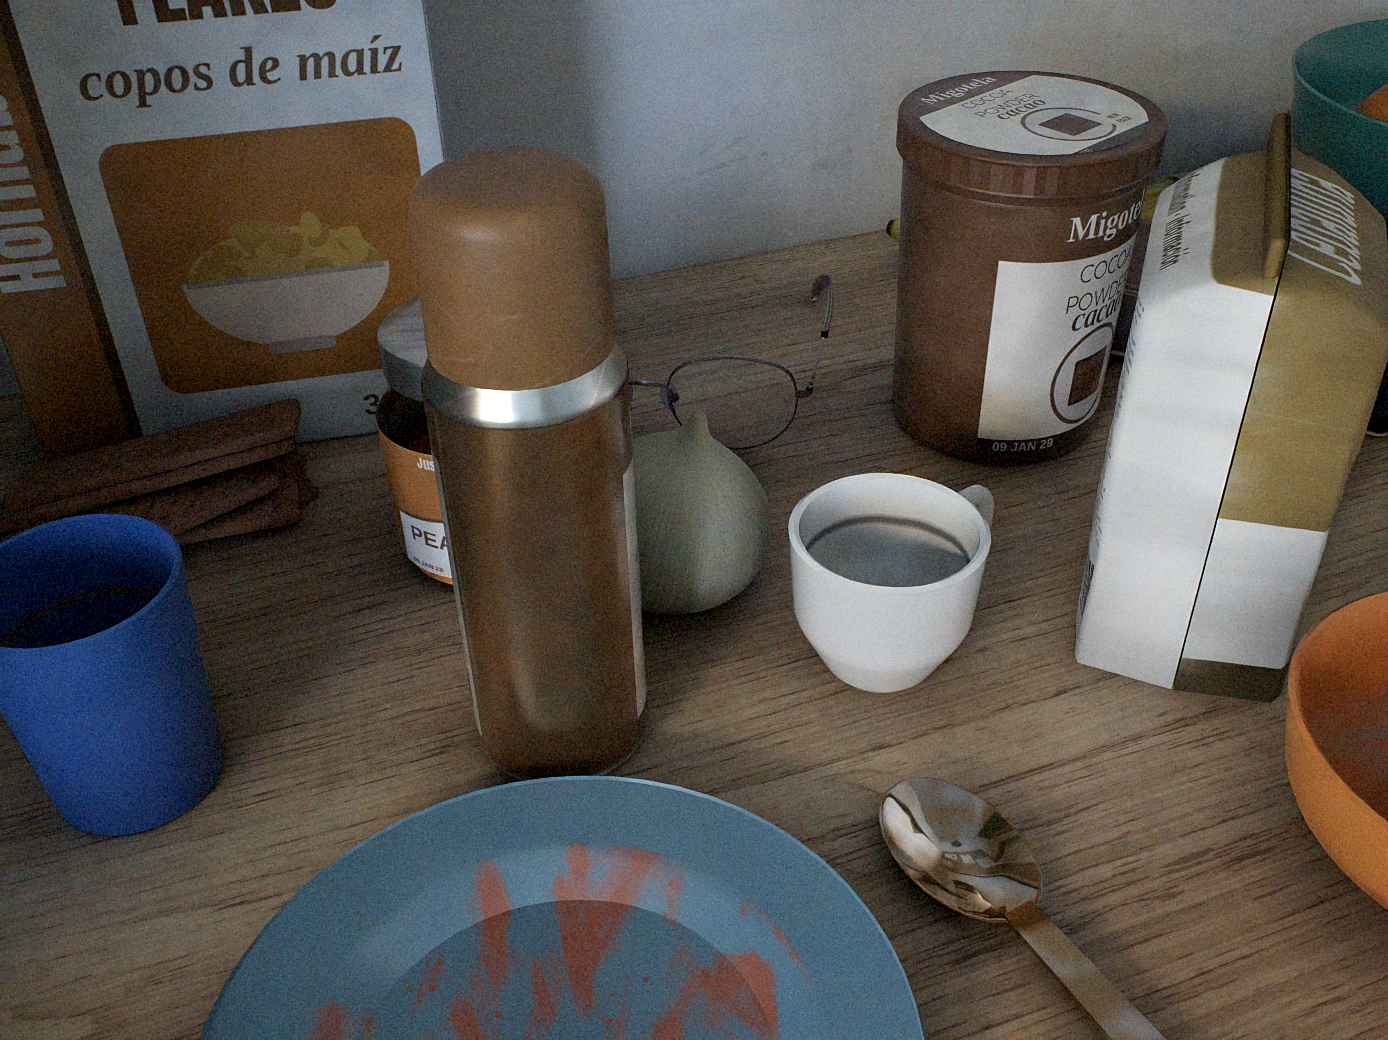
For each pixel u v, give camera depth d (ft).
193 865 1.391
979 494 1.585
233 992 1.206
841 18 2.393
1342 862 1.248
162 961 1.298
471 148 2.285
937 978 1.264
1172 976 1.260
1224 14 2.678
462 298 1.127
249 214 1.805
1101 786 1.449
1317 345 1.284
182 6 1.640
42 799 1.468
